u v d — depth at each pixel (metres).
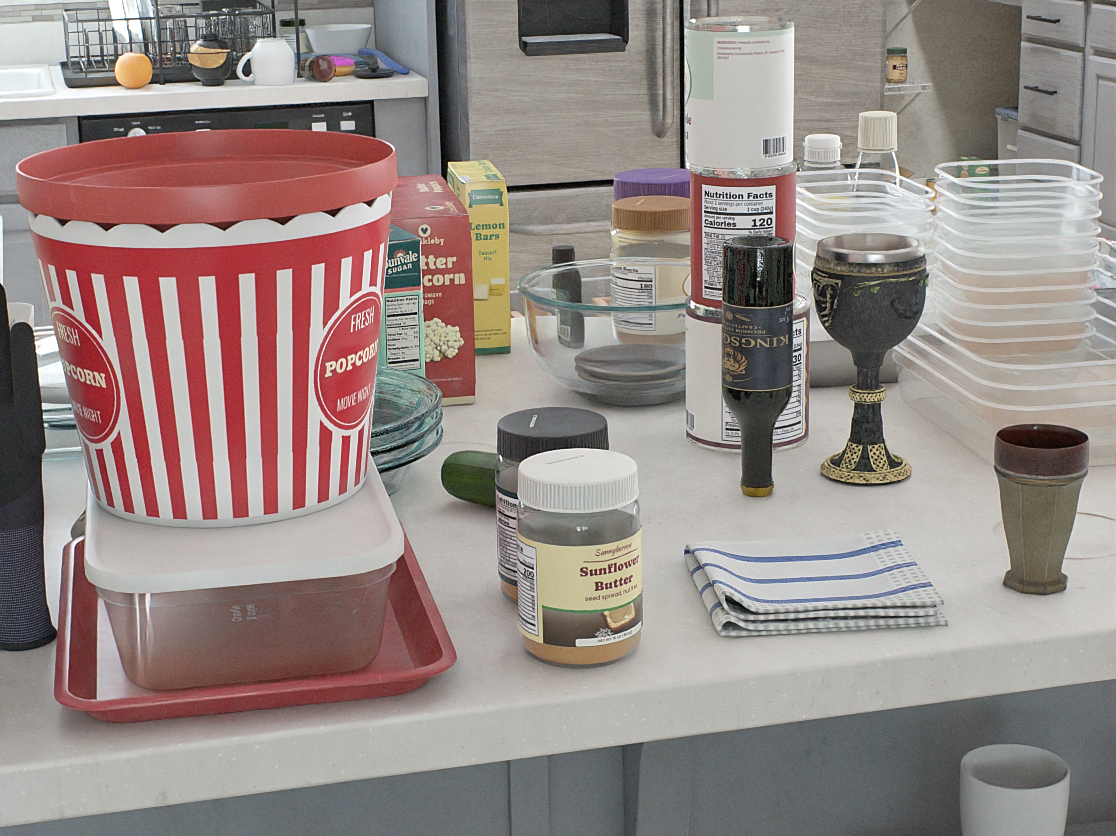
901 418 1.810
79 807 1.187
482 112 4.190
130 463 1.298
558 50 4.178
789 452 1.720
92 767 1.182
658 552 1.491
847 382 1.912
